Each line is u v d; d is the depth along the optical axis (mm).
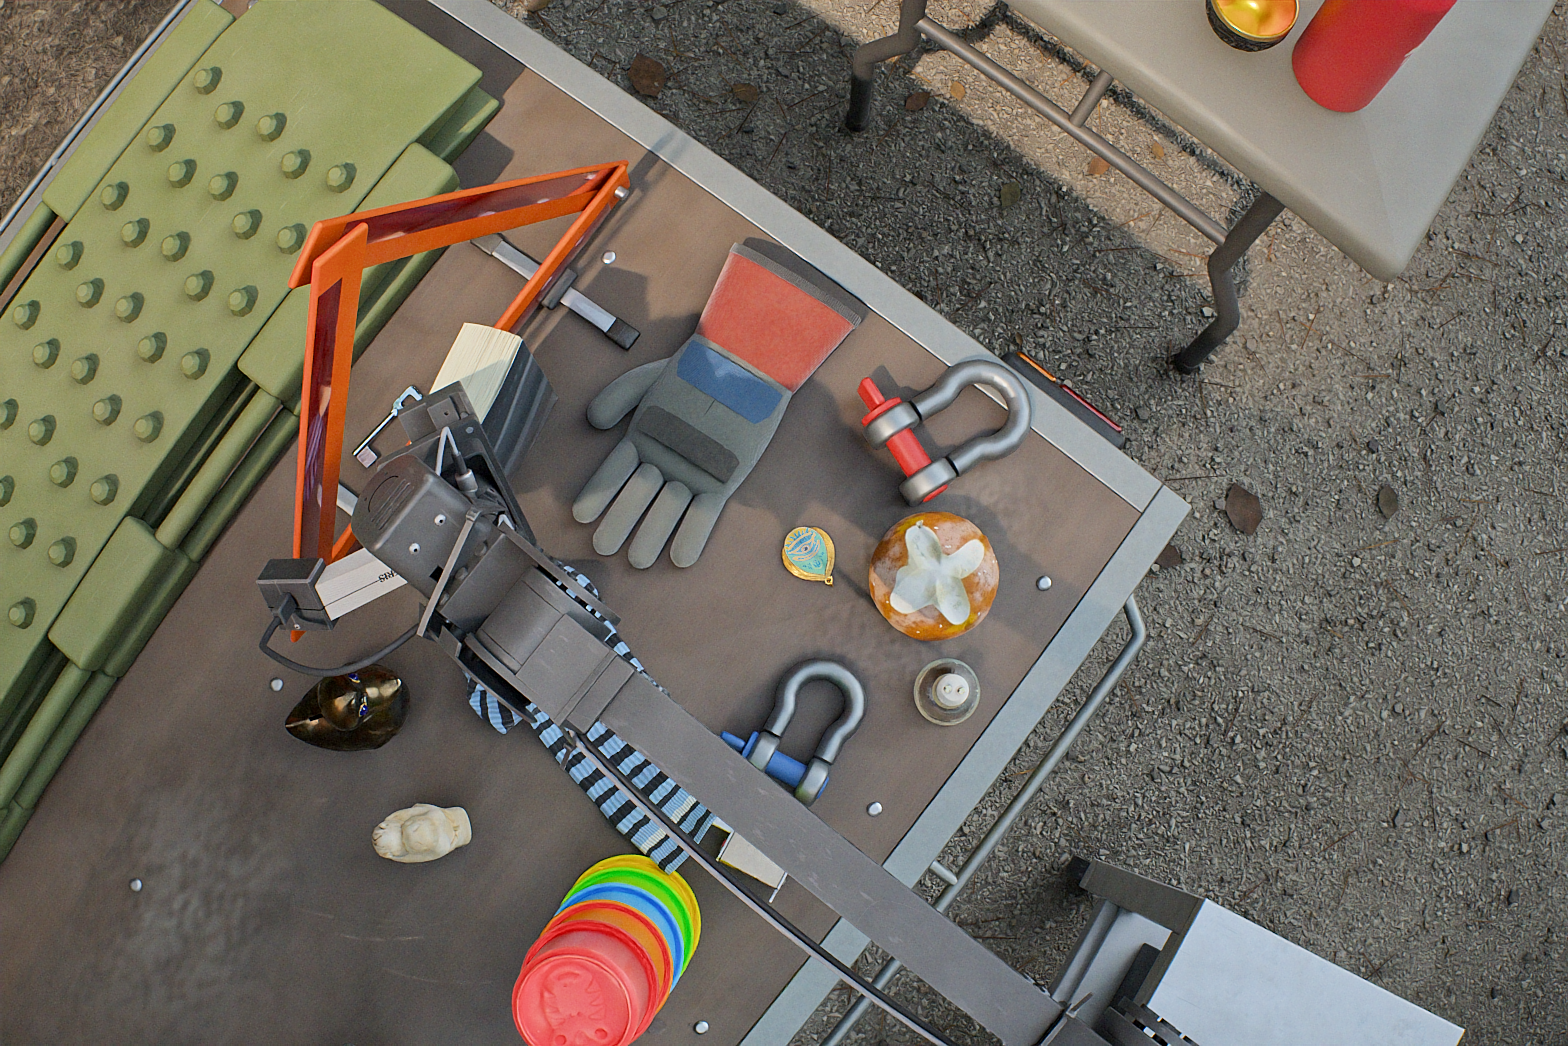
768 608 1146
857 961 1709
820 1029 1702
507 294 1179
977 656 1140
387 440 1164
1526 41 1075
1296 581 1769
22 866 1119
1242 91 1065
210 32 1125
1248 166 1074
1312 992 1186
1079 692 1753
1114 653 1758
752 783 777
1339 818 1730
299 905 1116
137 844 1122
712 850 1122
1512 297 1817
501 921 1115
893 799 1126
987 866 1727
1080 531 1152
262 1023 1103
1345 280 1819
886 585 1099
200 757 1131
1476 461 1788
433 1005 1106
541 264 1182
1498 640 1757
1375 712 1747
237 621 1146
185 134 1113
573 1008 777
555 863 1121
